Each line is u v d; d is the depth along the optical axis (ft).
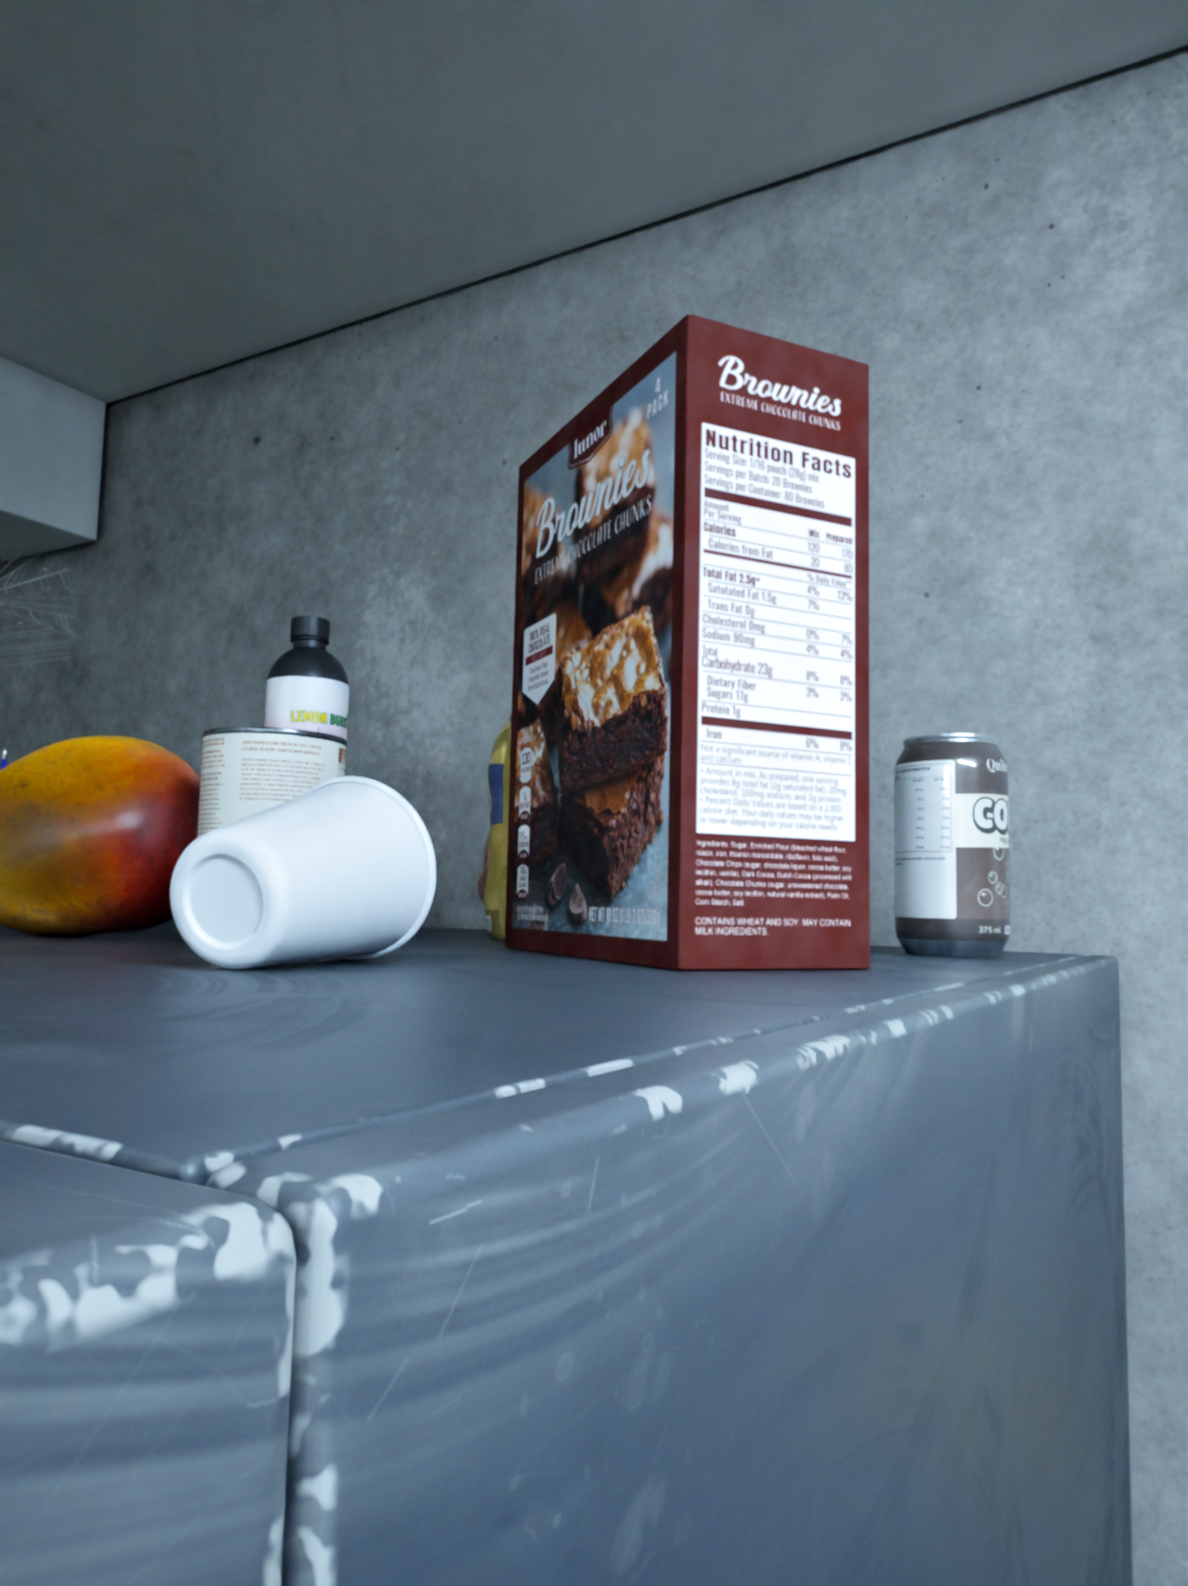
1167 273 2.548
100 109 2.840
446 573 3.574
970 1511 1.069
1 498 4.163
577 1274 0.476
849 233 2.963
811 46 2.577
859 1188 0.808
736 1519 0.607
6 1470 0.259
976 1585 1.081
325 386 3.943
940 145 2.856
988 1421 1.147
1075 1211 1.708
